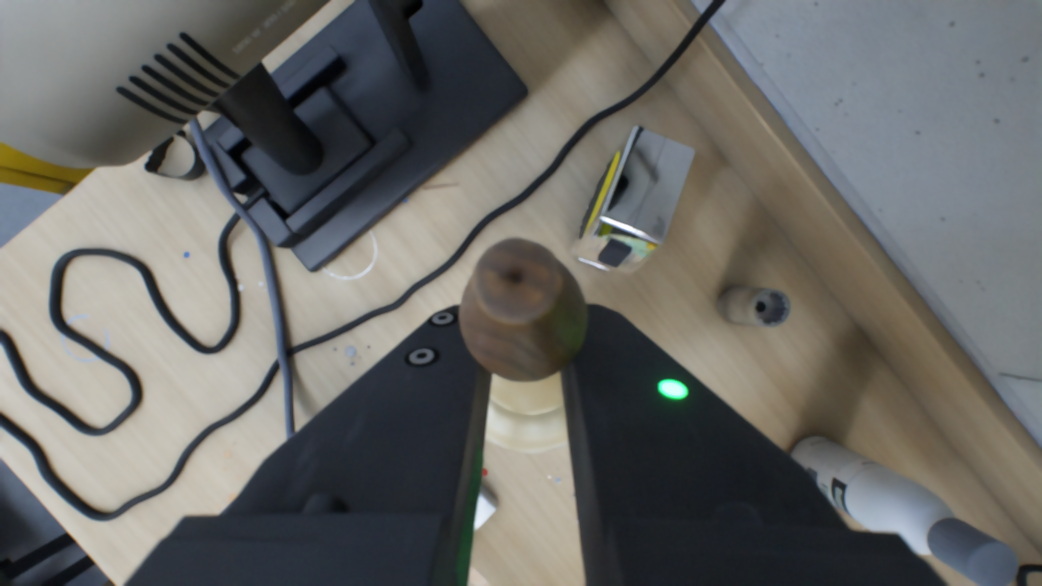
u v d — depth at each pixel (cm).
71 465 35.5
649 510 6.0
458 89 32.7
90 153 16.3
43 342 35.0
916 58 19.8
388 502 6.2
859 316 33.5
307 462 7.0
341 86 32.7
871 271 29.1
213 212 34.4
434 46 32.6
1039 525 33.0
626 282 34.6
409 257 34.6
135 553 35.9
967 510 35.4
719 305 34.2
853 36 21.4
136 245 34.6
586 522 7.3
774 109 28.1
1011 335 25.5
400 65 32.6
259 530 5.2
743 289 32.1
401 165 33.0
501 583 35.9
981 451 32.5
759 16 24.9
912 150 22.8
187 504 35.6
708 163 34.1
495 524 35.6
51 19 13.5
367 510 6.1
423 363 9.4
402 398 8.3
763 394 35.0
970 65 18.4
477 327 6.6
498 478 35.4
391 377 9.0
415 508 6.1
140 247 34.6
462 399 8.2
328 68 31.3
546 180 34.2
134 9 14.1
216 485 35.6
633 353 9.6
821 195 28.3
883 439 35.1
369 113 32.8
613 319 11.0
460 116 32.8
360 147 31.7
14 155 33.6
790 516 5.9
